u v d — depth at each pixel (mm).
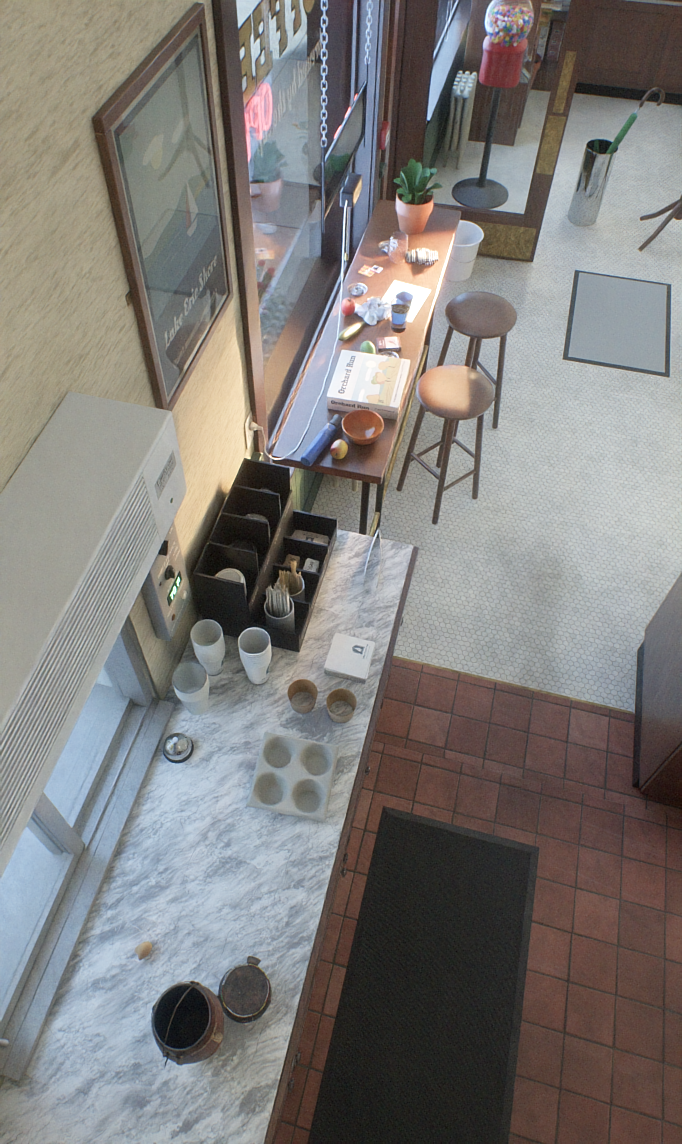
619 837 2980
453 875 2896
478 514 3897
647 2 5848
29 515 1243
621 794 3077
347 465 2785
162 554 1903
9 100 1093
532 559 3736
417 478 4036
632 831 2993
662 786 2888
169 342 1773
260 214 5461
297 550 2572
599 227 5350
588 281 4989
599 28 6042
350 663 2346
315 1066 2558
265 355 3641
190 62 1579
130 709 2265
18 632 1118
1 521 1236
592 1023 2626
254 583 2373
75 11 1197
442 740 3210
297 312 3825
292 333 3733
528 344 4645
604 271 5060
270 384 3527
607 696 3320
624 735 3220
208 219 1843
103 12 1270
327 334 3203
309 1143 2438
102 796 2120
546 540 3801
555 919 2813
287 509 2509
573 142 6017
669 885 2879
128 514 1294
